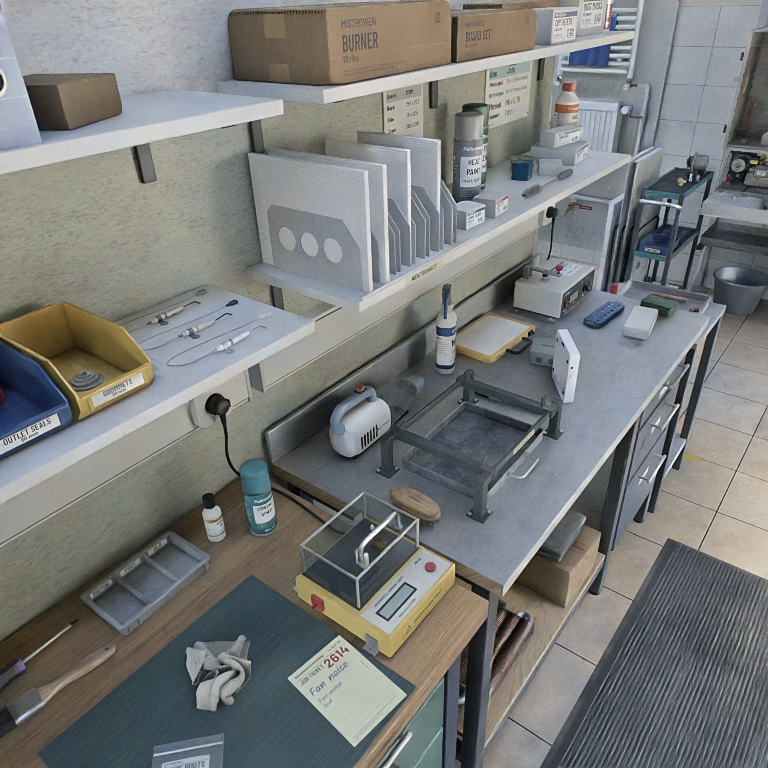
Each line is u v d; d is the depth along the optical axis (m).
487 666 1.318
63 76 0.740
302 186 1.077
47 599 1.090
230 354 0.920
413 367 1.764
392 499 1.271
